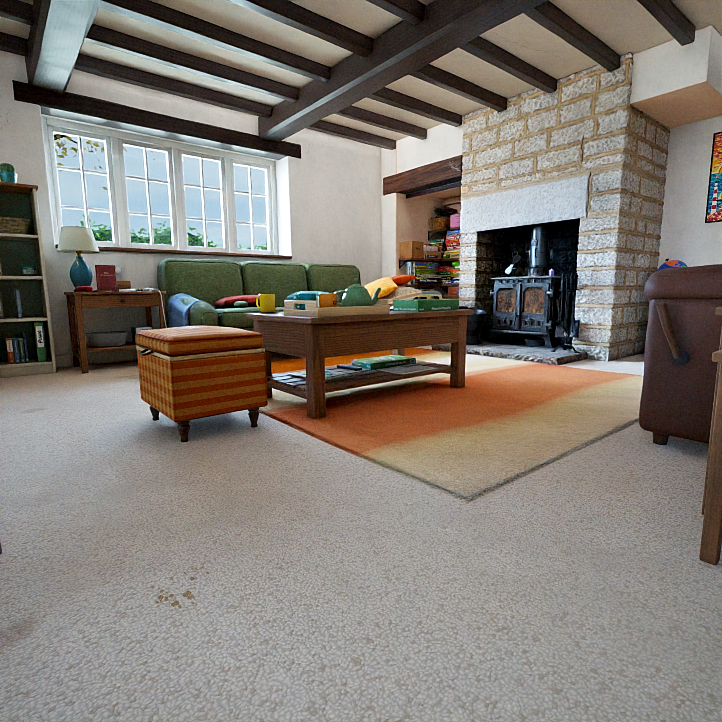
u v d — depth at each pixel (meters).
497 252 4.649
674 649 0.716
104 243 3.891
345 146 5.001
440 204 5.678
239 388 1.817
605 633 0.750
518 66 3.323
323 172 4.860
